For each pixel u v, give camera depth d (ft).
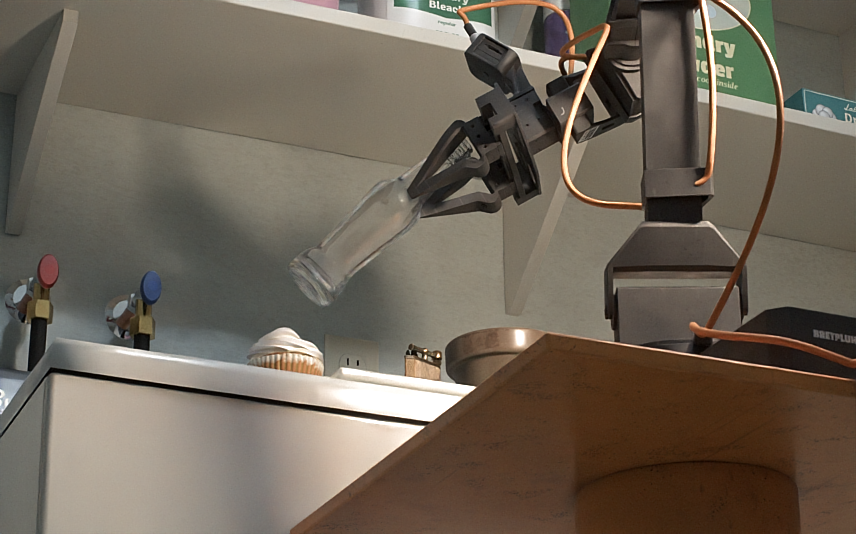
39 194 8.042
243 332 8.187
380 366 8.381
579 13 8.711
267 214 8.425
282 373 5.498
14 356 7.755
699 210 5.000
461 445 4.448
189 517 5.246
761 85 8.621
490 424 4.327
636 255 4.958
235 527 5.287
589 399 4.195
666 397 4.190
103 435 5.232
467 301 8.660
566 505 4.852
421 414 5.613
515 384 4.112
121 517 5.171
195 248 8.236
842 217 9.263
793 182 8.934
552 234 8.958
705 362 4.083
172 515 5.229
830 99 8.746
